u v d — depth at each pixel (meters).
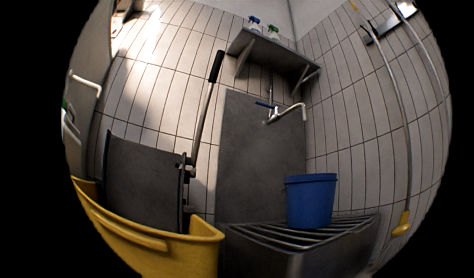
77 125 0.318
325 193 0.508
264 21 1.287
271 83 1.033
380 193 0.541
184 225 0.481
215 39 0.980
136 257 0.119
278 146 0.943
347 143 0.788
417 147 0.431
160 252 0.153
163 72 0.759
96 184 0.273
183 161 0.455
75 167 0.164
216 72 0.591
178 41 0.850
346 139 0.799
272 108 0.920
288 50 0.939
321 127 0.970
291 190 0.553
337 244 0.312
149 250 0.144
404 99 0.535
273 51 0.954
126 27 0.689
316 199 0.500
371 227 0.405
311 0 1.289
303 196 0.516
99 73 0.478
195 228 0.354
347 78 0.866
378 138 0.636
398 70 0.571
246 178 0.796
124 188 0.335
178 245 0.174
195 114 0.782
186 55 0.851
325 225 0.476
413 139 0.461
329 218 0.493
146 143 0.626
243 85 0.968
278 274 0.265
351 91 0.829
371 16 0.715
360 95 0.772
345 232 0.341
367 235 0.384
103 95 0.554
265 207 0.788
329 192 0.514
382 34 0.642
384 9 0.610
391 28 0.579
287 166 0.929
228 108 0.870
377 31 0.669
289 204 0.548
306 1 1.358
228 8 1.142
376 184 0.577
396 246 0.235
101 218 0.104
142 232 0.153
